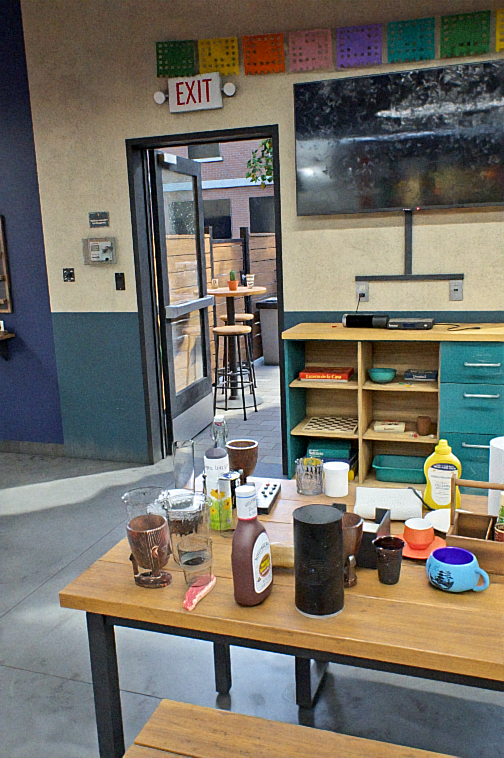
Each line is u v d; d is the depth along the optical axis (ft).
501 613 4.397
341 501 6.357
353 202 12.431
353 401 13.519
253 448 6.601
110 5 13.561
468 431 11.628
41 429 16.270
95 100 14.083
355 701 7.311
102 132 14.177
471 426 11.594
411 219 12.435
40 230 15.157
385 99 11.892
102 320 15.098
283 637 4.346
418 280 12.664
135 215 14.290
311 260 13.259
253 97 12.990
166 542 4.871
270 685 7.631
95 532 11.892
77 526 12.179
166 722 4.959
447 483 5.975
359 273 13.001
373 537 4.996
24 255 15.431
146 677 7.861
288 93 12.758
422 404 13.074
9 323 15.951
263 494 6.382
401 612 4.457
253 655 8.193
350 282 13.093
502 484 4.980
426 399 13.029
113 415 15.510
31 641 8.676
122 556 5.421
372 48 11.946
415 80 11.670
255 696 7.457
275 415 19.225
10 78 14.634
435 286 12.584
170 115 13.611
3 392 16.424
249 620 4.437
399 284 12.794
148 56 13.514
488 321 12.400
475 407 11.507
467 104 11.478
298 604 4.500
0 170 15.185
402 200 12.140
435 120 11.693
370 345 12.938
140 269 14.532
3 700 7.564
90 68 13.976
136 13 13.417
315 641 4.274
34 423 16.303
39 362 15.893
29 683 7.840
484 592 4.660
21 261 15.490
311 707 7.247
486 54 11.537
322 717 7.089
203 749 4.681
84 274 15.012
